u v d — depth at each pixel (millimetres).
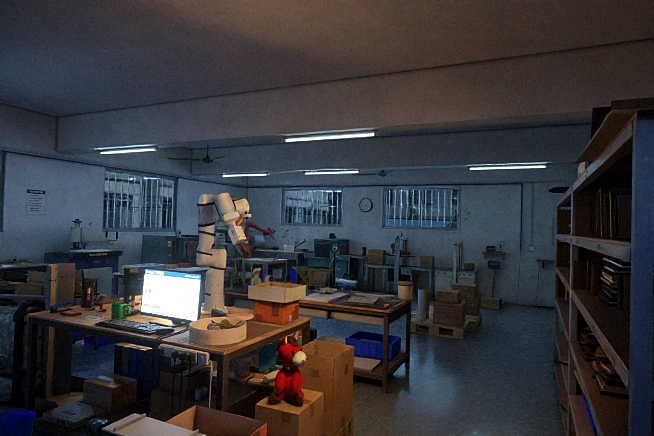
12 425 2616
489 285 8900
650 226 1039
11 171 6363
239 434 1731
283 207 11216
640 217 1048
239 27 3578
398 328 6265
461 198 9197
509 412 3489
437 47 3859
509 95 4025
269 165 8804
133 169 8308
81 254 6525
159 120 5976
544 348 5425
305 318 2841
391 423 3233
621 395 1757
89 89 5429
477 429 3177
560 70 3847
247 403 2357
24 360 3143
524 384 4135
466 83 4197
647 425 1029
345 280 9173
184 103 5785
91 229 7538
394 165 7653
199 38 3817
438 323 6006
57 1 3236
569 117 3981
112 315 2659
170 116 5888
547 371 4538
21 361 3045
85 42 3977
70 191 7182
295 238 10936
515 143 6803
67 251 6704
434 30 3529
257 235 10829
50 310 2781
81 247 7376
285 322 2678
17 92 5655
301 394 2266
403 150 7590
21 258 6510
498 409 3541
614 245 1302
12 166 6374
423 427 3183
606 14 3189
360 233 10174
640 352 1040
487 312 7672
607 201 1979
